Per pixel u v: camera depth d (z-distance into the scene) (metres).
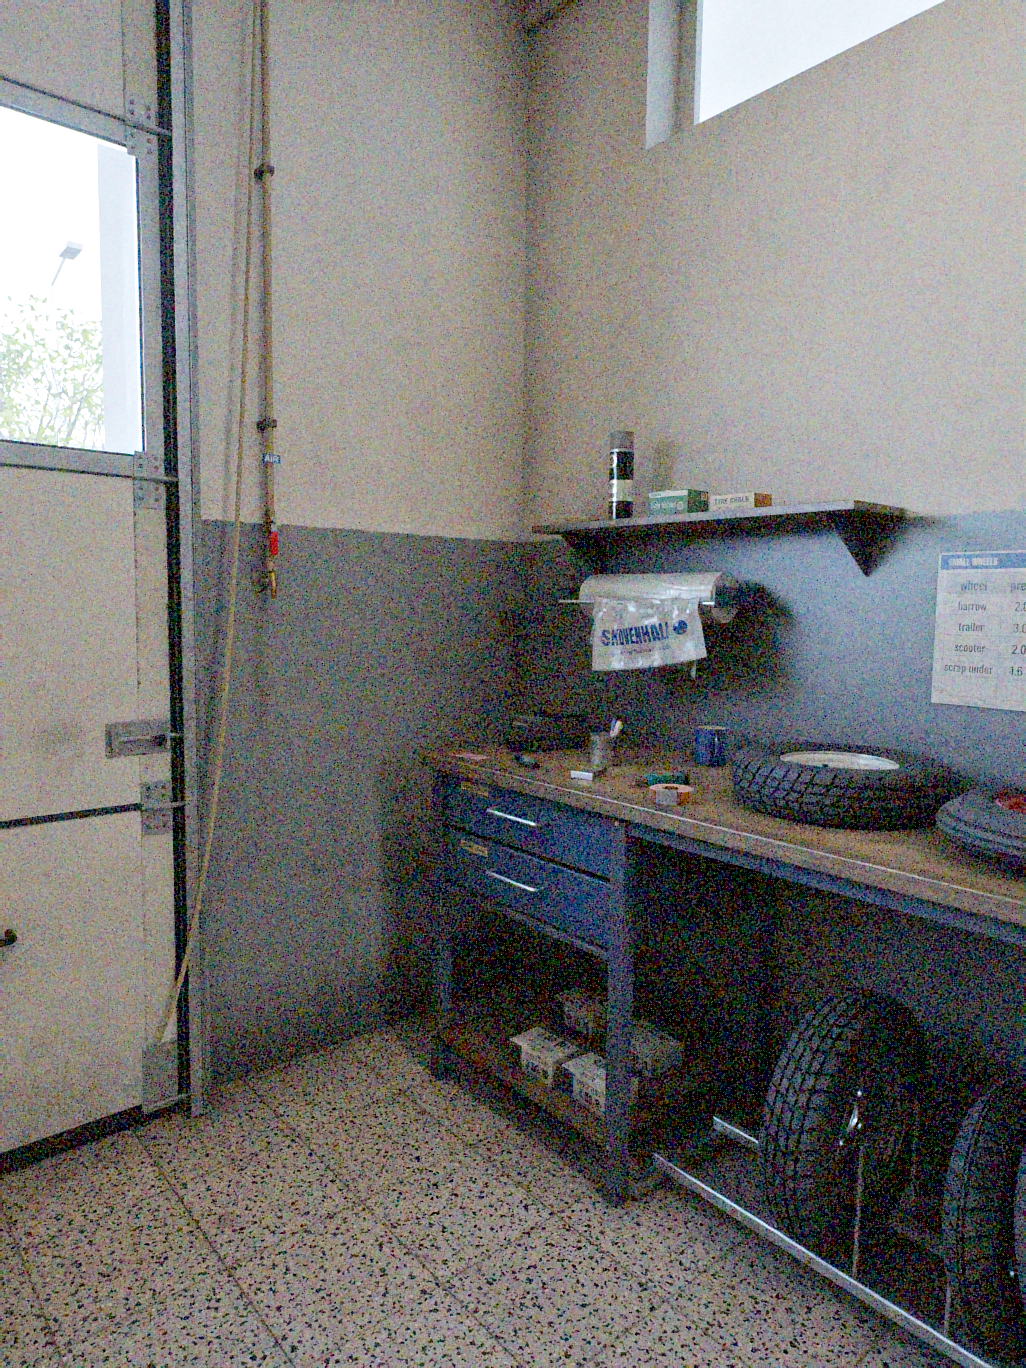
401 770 2.638
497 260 2.726
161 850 2.126
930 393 1.854
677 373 2.358
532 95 2.736
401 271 2.507
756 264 2.158
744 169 2.172
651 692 2.480
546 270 2.725
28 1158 1.983
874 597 1.969
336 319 2.386
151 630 2.071
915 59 1.845
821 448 2.050
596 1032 2.348
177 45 1.970
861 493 1.980
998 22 1.721
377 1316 1.593
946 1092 1.898
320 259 2.343
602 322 2.556
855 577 2.001
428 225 2.554
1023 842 1.275
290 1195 1.913
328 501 2.413
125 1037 2.105
